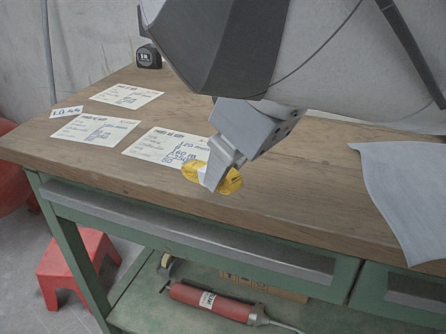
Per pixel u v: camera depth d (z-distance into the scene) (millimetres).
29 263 1391
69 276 1101
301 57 100
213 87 112
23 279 1319
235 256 500
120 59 1162
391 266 444
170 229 526
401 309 484
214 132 623
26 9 1187
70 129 641
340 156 552
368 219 428
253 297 1059
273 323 948
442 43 102
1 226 1577
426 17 96
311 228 422
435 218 424
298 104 133
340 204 454
